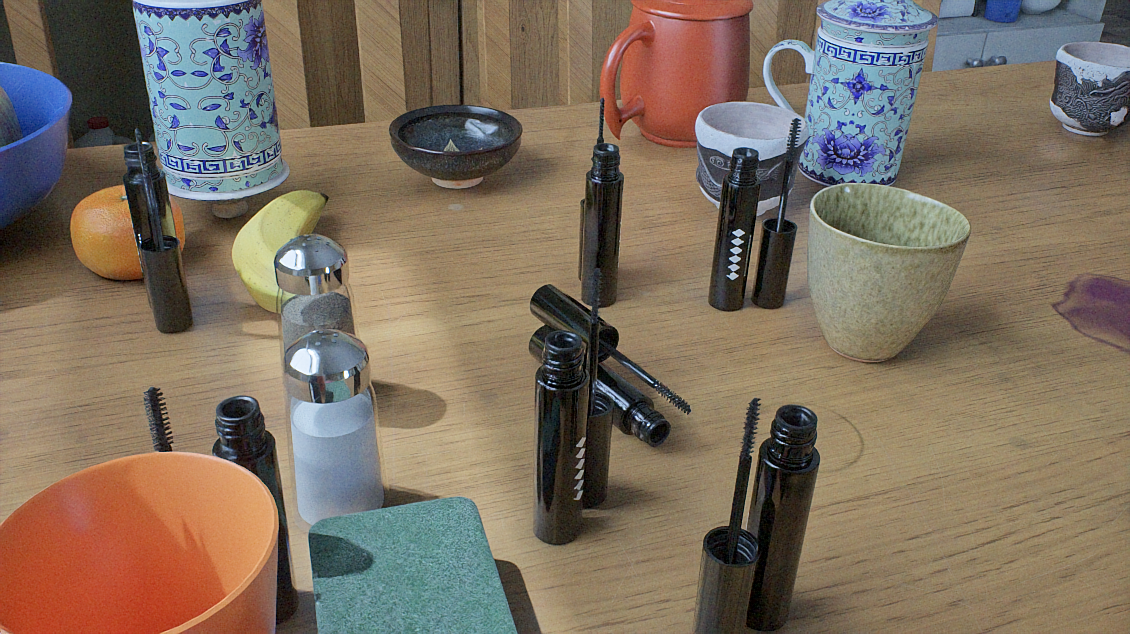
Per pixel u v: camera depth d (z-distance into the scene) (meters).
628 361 0.476
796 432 0.343
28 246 0.635
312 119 1.961
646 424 0.472
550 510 0.415
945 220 0.539
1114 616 0.401
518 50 2.029
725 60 0.760
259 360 0.535
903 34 0.687
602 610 0.395
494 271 0.626
